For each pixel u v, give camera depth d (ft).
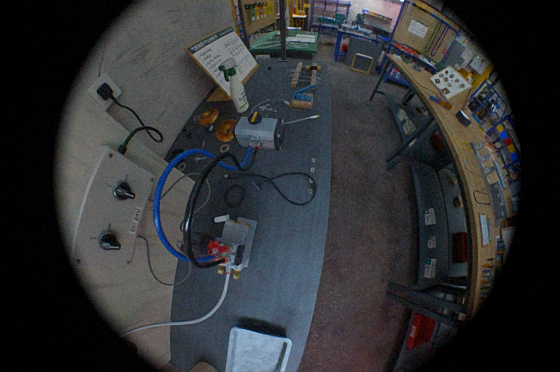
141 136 1.102
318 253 1.054
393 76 6.677
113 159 0.341
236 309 0.835
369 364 1.491
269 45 2.835
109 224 0.317
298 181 1.333
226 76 1.210
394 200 3.800
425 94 2.317
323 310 2.591
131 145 0.537
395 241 3.255
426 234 2.612
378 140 4.830
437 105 2.153
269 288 0.932
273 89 2.008
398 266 2.918
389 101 4.966
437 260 2.238
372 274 2.921
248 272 0.989
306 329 0.756
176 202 1.009
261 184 1.325
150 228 0.720
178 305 0.784
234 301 0.868
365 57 6.540
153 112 1.184
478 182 1.238
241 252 0.790
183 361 0.450
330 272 3.048
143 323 0.399
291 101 1.854
